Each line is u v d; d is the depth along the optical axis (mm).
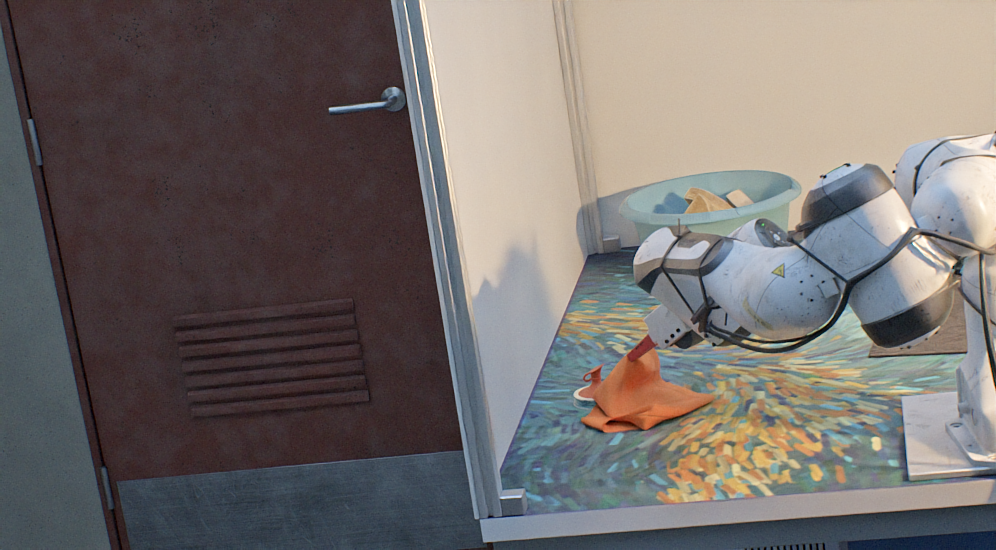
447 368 4543
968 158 2491
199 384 4625
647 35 3829
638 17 3823
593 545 2724
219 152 4478
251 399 4627
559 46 3829
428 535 4658
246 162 4476
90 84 4476
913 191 2644
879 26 3761
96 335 4636
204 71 4433
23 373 4684
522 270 3227
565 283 3631
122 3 4416
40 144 4529
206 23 4403
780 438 2852
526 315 3222
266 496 4686
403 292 4508
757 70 3817
